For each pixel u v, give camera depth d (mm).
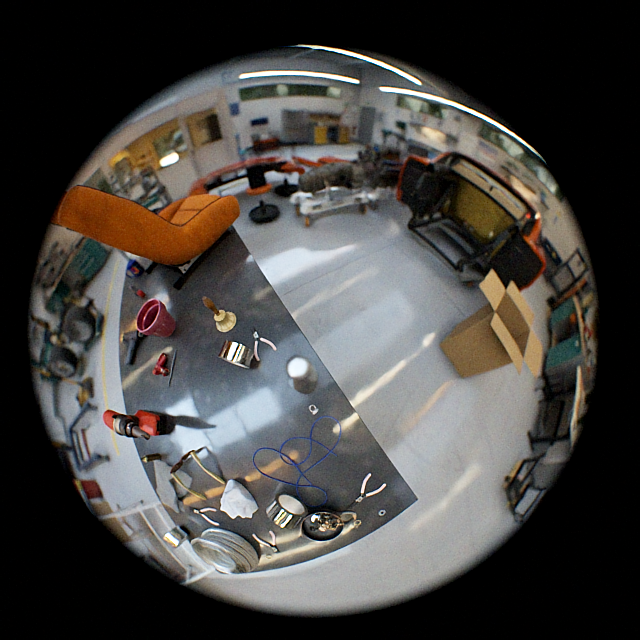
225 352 441
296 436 446
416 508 803
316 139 4334
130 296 665
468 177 1001
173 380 500
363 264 1712
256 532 304
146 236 375
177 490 337
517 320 803
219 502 343
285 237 1894
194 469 383
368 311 1485
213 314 604
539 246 688
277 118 3319
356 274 1654
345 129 4205
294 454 425
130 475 772
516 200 671
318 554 269
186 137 1602
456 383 1209
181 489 342
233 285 657
